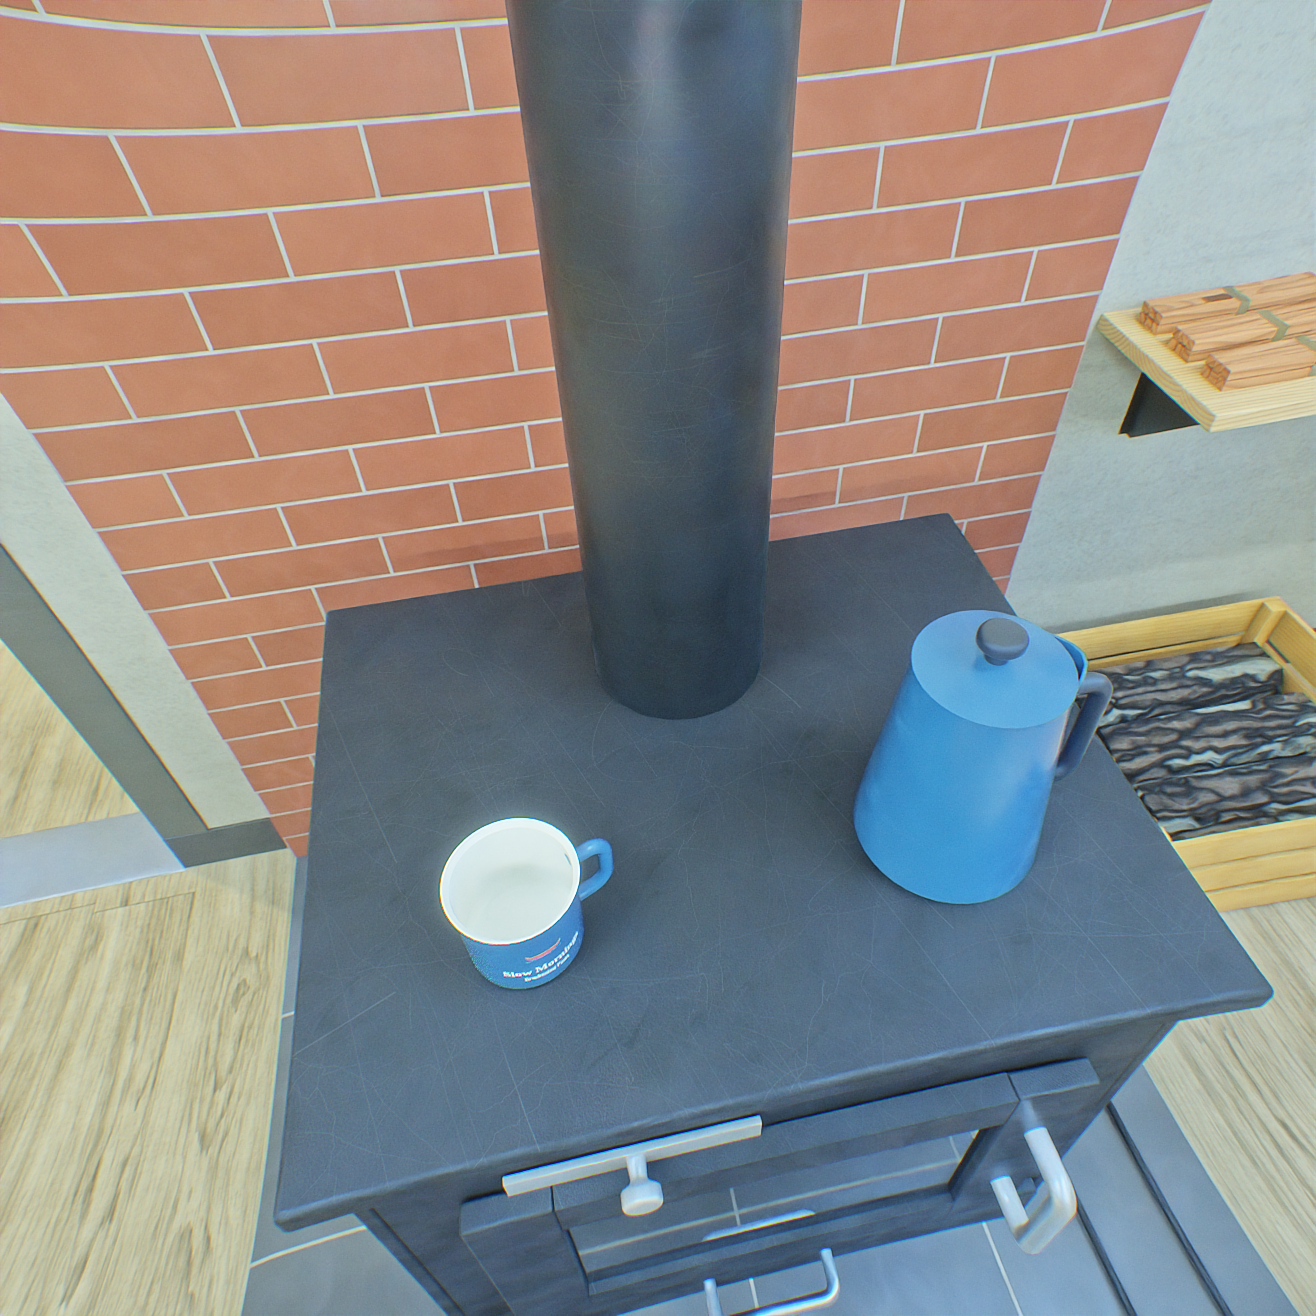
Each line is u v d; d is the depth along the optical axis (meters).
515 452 1.121
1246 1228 1.216
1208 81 1.019
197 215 0.878
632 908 0.681
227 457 1.052
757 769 0.762
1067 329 1.158
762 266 0.543
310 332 0.972
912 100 0.932
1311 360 1.049
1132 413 1.310
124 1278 1.219
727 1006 0.630
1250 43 1.006
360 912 0.687
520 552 1.229
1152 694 1.511
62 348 0.939
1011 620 0.574
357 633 0.885
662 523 0.644
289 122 0.841
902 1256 1.182
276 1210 0.561
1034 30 0.915
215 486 1.075
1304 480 1.483
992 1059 0.687
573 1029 0.623
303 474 1.086
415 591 1.241
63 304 0.912
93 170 0.843
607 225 0.505
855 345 1.112
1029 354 1.172
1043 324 1.146
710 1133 0.656
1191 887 0.681
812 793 0.744
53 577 1.153
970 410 1.215
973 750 0.573
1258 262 1.185
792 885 0.690
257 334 0.963
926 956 0.650
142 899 1.560
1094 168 1.021
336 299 0.954
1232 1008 0.636
